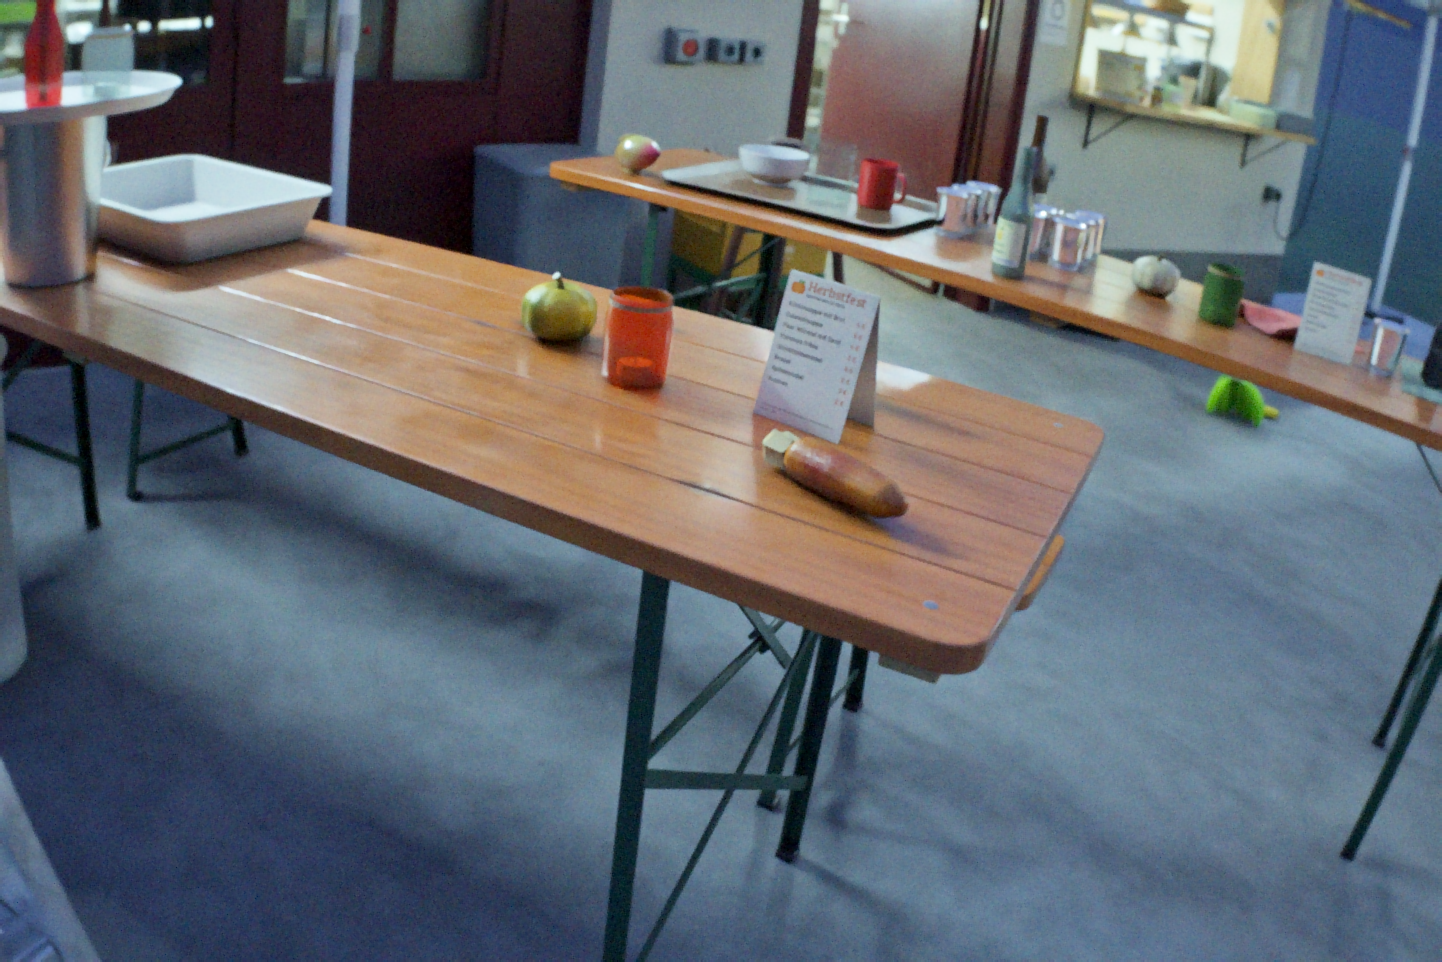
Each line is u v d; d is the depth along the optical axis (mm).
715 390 1311
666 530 996
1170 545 2923
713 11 3625
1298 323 2028
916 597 938
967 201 2193
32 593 2114
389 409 1164
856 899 1682
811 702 1642
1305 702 2279
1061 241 2091
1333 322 1819
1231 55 5622
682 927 1597
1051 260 2128
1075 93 4492
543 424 1171
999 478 1178
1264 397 4240
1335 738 2159
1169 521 3061
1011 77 4368
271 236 1662
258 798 1714
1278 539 3036
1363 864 1794
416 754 1875
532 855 1697
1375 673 2410
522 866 1672
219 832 1629
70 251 1421
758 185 2453
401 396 1198
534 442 1130
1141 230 5090
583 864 1693
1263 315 1998
